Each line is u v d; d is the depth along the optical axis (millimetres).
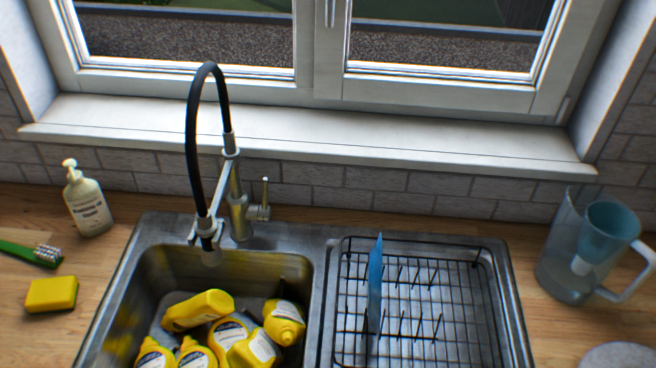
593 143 1049
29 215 1200
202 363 1065
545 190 1147
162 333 1180
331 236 1181
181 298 1252
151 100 1204
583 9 953
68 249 1130
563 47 1012
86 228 1134
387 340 998
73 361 938
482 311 1052
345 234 1187
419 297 1073
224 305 1120
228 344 1105
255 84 1165
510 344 913
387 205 1223
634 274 1127
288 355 1151
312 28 1053
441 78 1109
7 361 932
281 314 1102
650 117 985
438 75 1107
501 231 1211
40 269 1088
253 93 1181
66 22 1111
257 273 1195
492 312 1027
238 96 1191
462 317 1041
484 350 987
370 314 905
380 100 1140
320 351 975
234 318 1170
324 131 1137
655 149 1039
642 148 1040
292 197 1230
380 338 970
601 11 975
